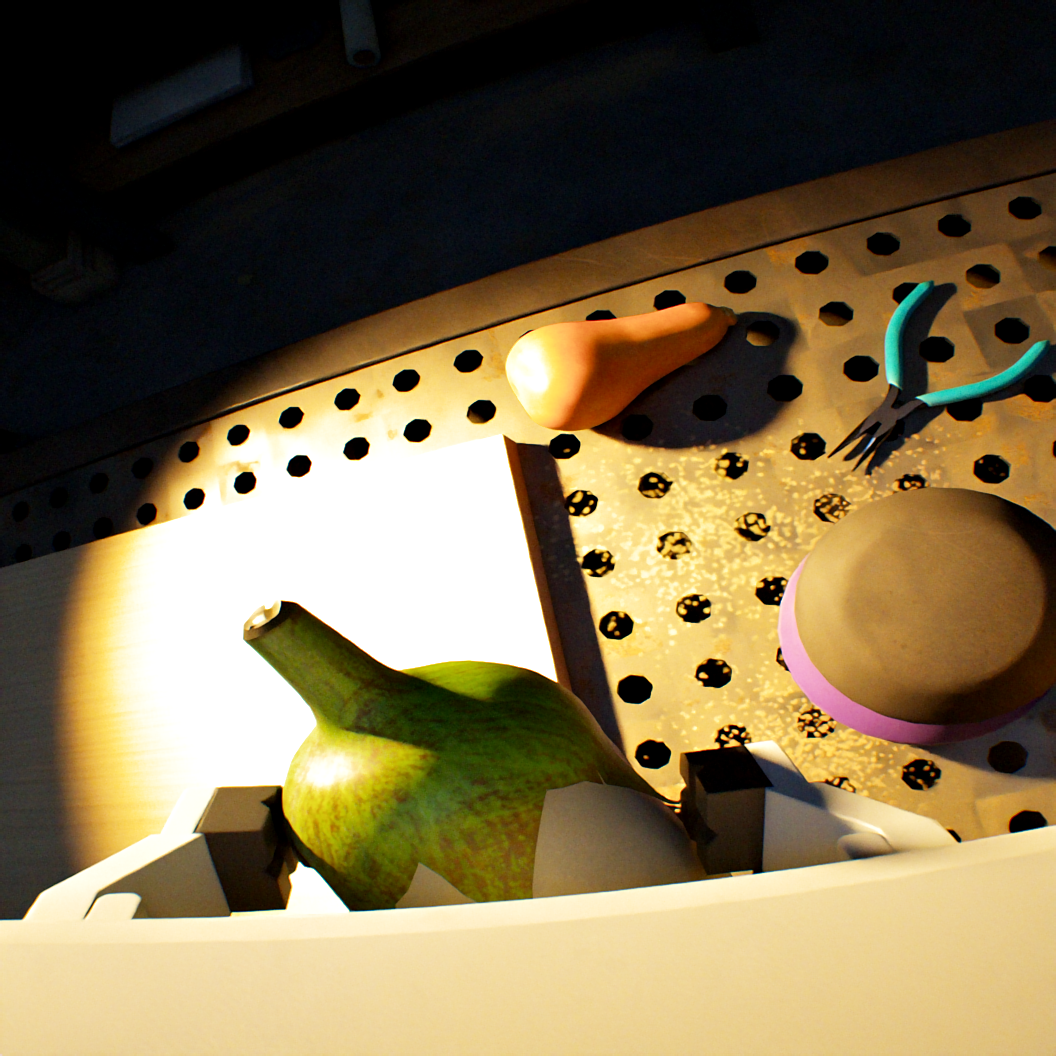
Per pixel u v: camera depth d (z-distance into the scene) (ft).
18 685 1.901
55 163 5.973
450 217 5.349
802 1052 0.216
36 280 5.946
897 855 0.308
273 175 5.948
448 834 0.374
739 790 0.413
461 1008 0.244
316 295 5.544
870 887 0.286
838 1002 0.233
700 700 1.483
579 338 1.471
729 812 0.416
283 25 5.316
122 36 5.831
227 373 1.968
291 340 5.523
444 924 0.286
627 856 0.410
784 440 1.534
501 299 1.778
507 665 0.464
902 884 0.286
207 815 0.415
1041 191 1.472
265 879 0.409
